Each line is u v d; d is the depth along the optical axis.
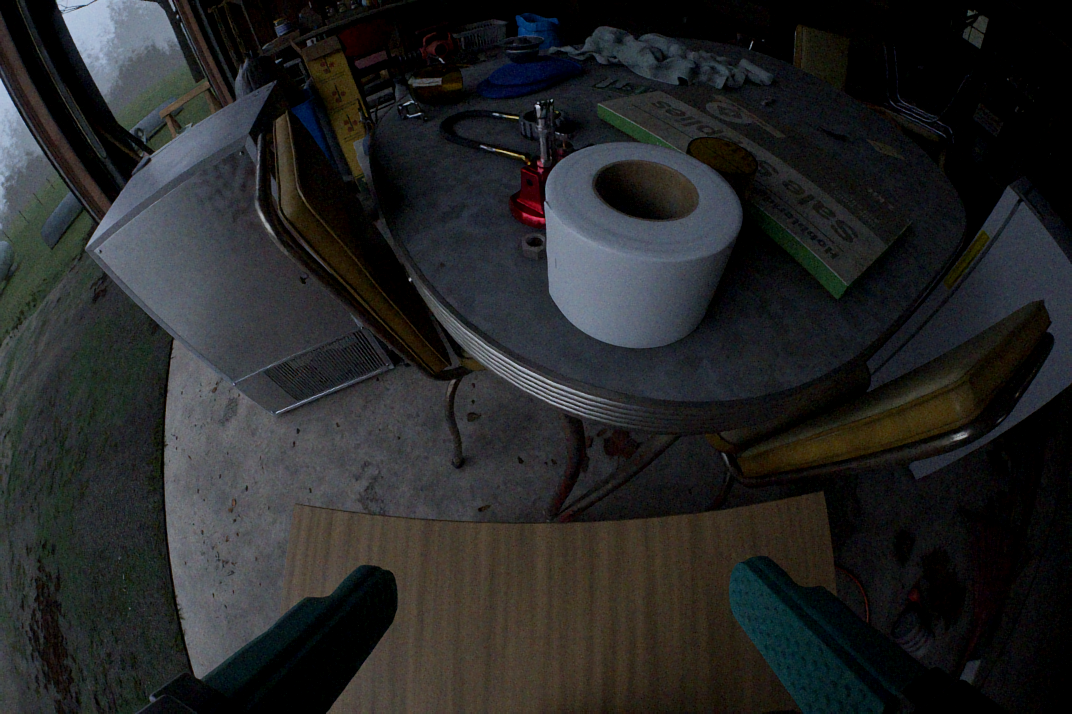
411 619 0.300
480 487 1.005
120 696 0.536
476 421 1.112
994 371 0.147
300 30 2.426
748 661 0.236
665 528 0.323
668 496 0.928
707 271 0.241
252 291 0.784
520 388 0.361
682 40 0.843
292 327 0.922
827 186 0.374
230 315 0.802
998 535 0.521
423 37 2.863
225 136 0.554
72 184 0.833
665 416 0.297
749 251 0.361
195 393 1.287
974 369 0.150
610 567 0.311
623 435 1.036
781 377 0.282
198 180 0.535
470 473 1.029
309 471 1.071
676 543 0.314
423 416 1.138
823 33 0.864
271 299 0.827
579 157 0.297
